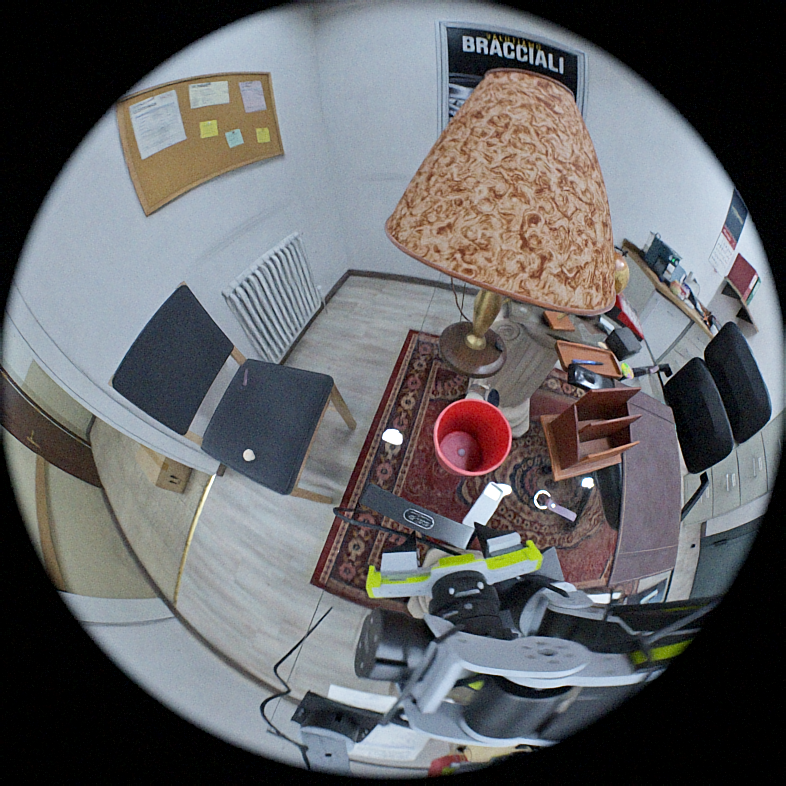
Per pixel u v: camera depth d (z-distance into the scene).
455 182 0.148
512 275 0.161
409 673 0.059
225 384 1.001
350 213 1.452
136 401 0.388
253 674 0.329
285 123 0.582
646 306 0.697
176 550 0.724
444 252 0.182
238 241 0.796
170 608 0.425
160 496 0.904
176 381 0.534
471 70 0.315
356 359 1.443
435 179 0.161
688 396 0.389
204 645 0.338
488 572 0.160
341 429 1.194
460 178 0.143
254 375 0.807
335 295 1.832
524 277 0.157
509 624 0.131
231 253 0.789
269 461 0.629
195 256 0.612
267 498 0.987
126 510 0.762
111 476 0.881
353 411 1.249
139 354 0.385
